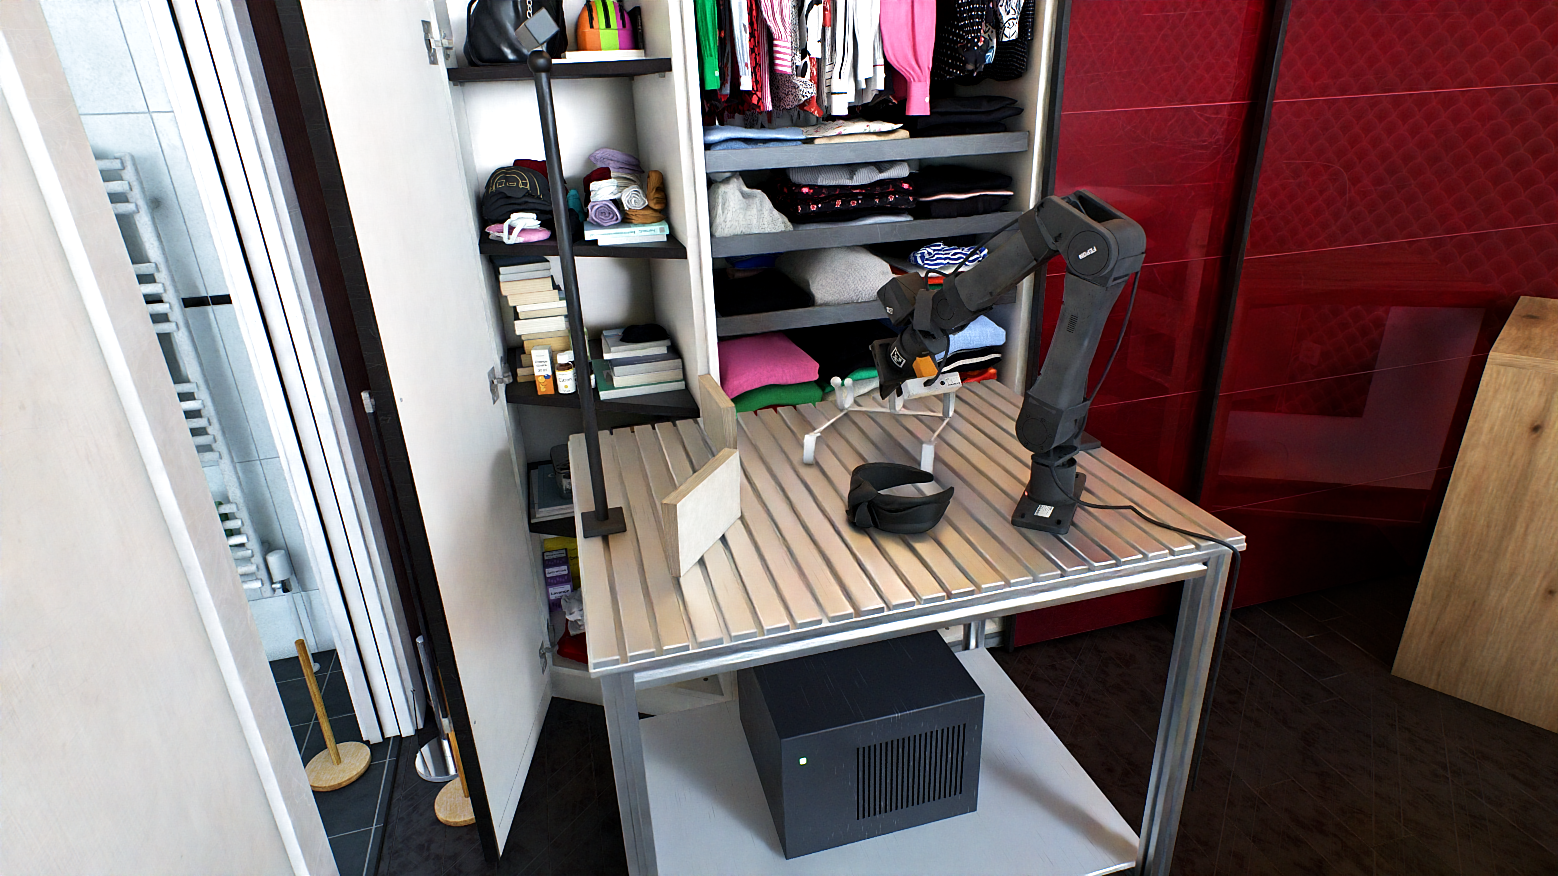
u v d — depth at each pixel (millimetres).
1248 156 1861
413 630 2200
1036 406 1155
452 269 1584
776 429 1513
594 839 1753
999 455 1374
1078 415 1160
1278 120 1834
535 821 1803
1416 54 1869
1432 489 2427
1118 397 2045
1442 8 1844
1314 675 2139
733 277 2177
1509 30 1913
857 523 1162
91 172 910
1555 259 2220
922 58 1667
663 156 1716
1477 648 1988
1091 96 1737
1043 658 2237
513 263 1867
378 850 1749
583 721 2080
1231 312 1978
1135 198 1854
